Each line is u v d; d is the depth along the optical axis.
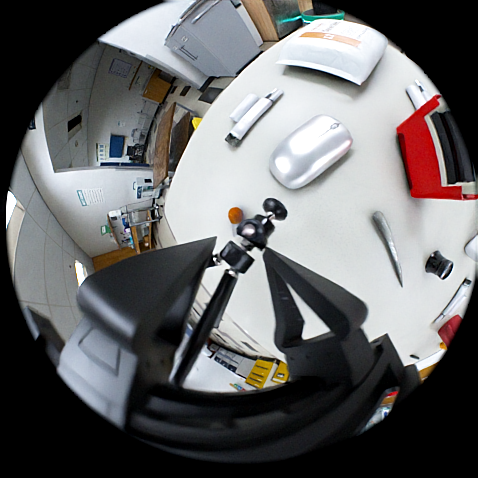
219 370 1.714
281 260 0.063
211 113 0.147
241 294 0.207
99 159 1.486
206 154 0.175
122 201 1.508
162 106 1.739
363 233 0.081
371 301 0.072
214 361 2.207
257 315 0.200
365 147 0.055
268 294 0.171
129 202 1.697
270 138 0.114
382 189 0.057
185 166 0.216
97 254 1.497
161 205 2.013
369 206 0.071
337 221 0.098
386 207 0.057
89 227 0.979
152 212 2.583
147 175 1.625
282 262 0.061
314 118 0.066
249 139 0.129
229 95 0.117
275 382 0.786
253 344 1.621
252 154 0.133
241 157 0.143
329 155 0.072
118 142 1.732
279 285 0.062
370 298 0.074
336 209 0.096
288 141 0.087
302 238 0.125
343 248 0.098
